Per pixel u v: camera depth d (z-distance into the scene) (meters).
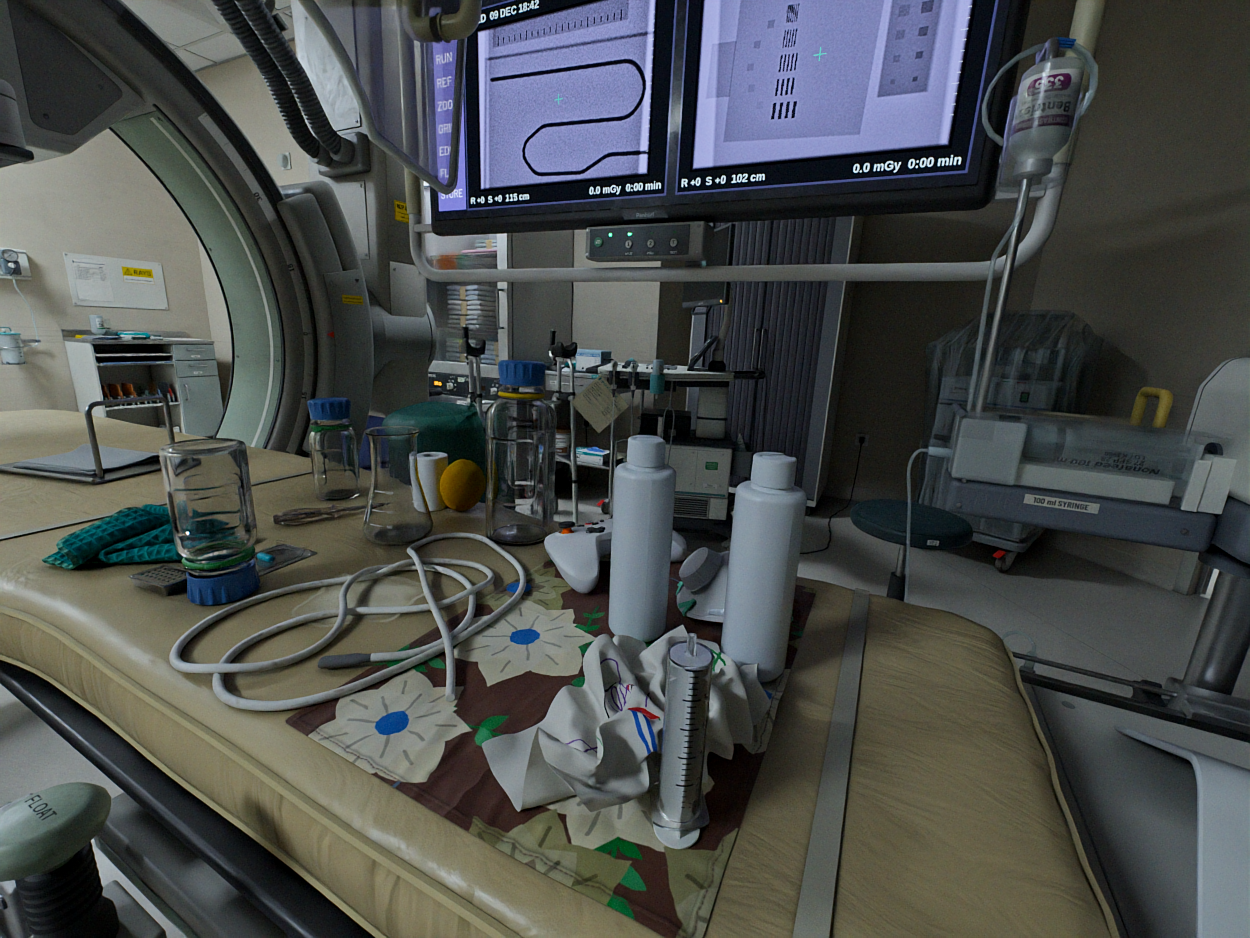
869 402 3.677
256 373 1.980
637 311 3.566
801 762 0.323
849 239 2.983
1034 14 2.923
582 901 0.239
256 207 1.727
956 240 3.278
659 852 0.262
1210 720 0.494
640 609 0.425
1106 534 0.520
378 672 0.378
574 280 1.336
